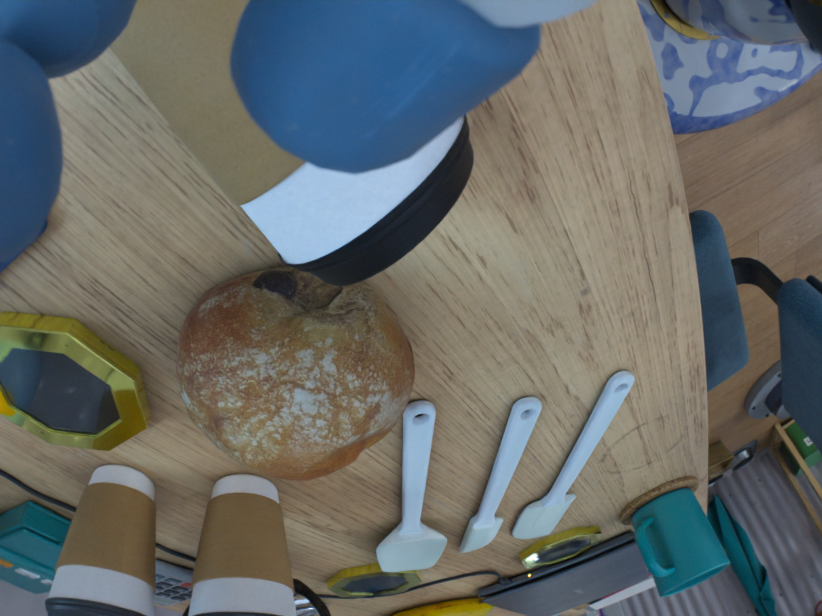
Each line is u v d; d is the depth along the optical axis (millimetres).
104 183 145
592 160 174
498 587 549
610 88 154
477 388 259
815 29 194
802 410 618
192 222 163
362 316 173
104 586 193
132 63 84
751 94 393
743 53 361
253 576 224
